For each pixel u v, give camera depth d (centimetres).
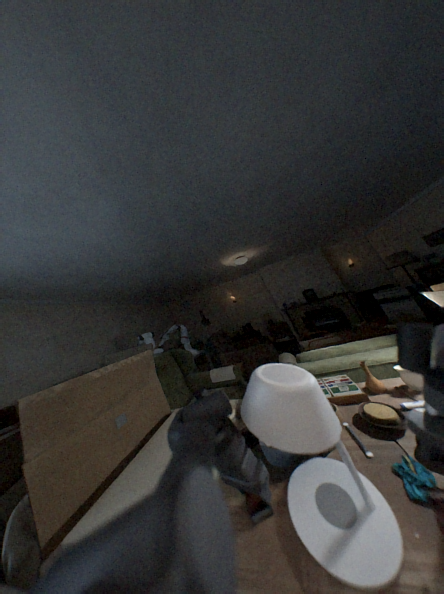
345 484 33.3
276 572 25.6
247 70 62.8
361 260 354.9
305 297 341.4
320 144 103.8
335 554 25.0
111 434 61.2
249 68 62.4
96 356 247.7
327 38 60.4
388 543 24.6
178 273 266.5
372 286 347.6
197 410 33.9
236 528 32.2
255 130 84.8
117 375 71.3
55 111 59.4
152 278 255.7
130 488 45.9
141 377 82.6
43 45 46.6
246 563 27.4
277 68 64.5
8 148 65.5
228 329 433.1
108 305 308.4
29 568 47.9
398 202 232.2
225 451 31.3
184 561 9.3
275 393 28.4
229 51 57.0
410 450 37.1
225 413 33.3
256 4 49.6
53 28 44.7
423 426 23.5
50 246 125.5
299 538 28.5
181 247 184.4
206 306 453.3
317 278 351.0
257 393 30.6
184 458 20.2
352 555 24.4
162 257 195.4
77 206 98.9
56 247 128.4
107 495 45.8
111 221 118.0
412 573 22.3
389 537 25.2
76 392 56.3
